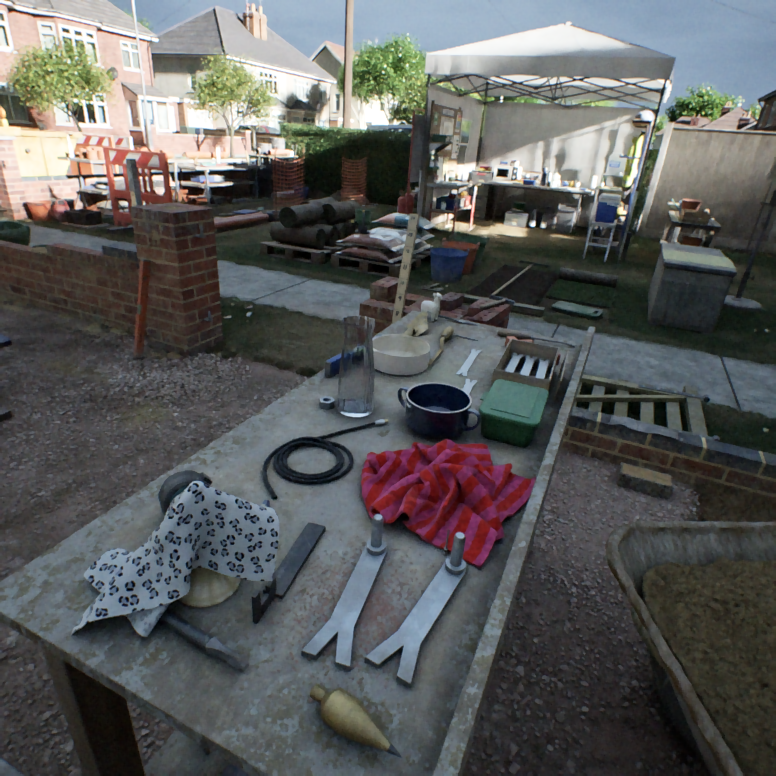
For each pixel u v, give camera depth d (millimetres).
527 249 7436
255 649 594
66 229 6564
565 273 5763
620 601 1720
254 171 10712
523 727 1323
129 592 598
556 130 9229
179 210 2987
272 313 4094
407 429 1064
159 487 843
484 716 1345
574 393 1135
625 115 8736
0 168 6631
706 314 4319
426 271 5792
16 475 2104
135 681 551
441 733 523
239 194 10655
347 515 812
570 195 9542
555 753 1276
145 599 597
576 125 9072
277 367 3221
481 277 5685
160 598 595
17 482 2058
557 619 1637
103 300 3581
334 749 503
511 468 921
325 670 576
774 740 833
